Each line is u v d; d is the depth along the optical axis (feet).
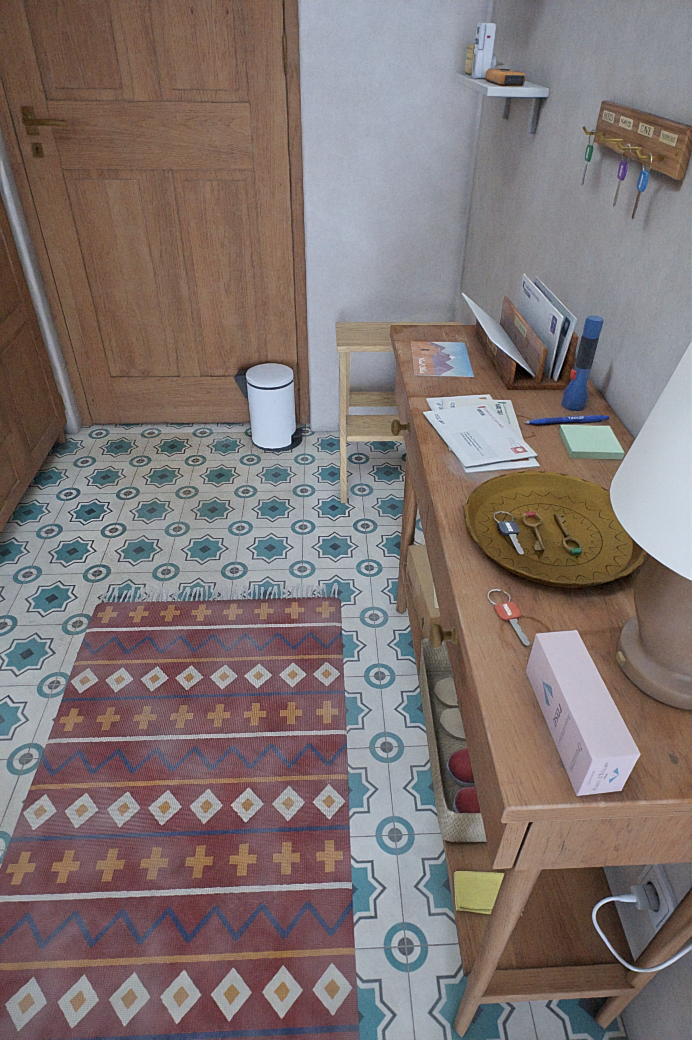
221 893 3.964
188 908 3.895
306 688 5.177
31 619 5.726
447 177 6.588
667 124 2.827
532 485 2.855
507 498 2.799
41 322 7.306
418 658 4.665
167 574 6.212
